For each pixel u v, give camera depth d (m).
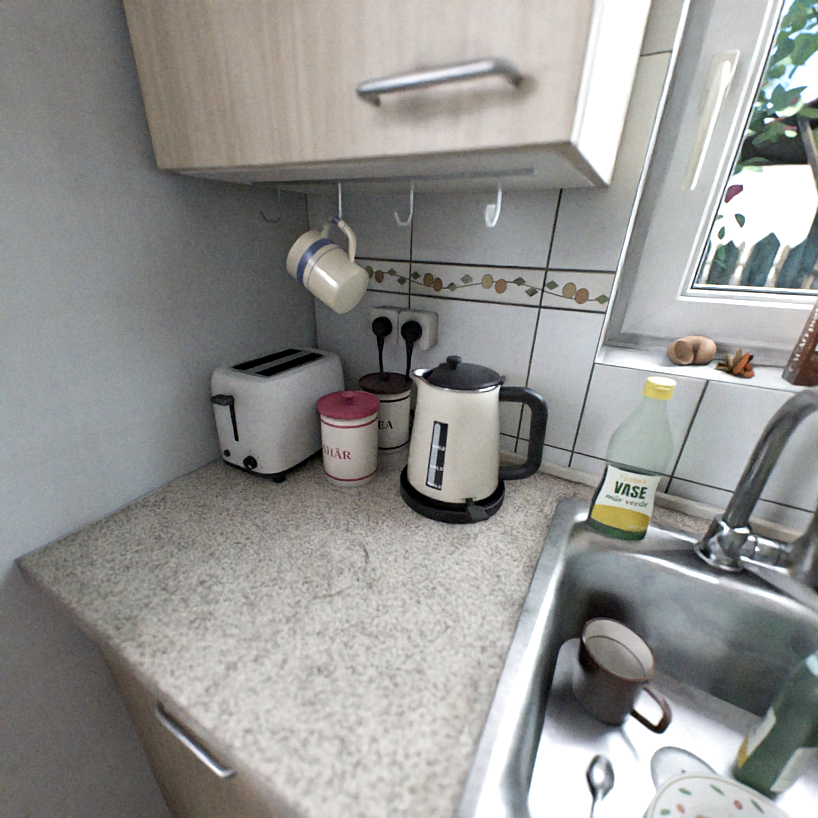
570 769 0.468
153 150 0.561
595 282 0.607
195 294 0.656
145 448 0.643
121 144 0.528
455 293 0.722
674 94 0.599
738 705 0.528
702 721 0.519
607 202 0.568
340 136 0.397
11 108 0.437
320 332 0.919
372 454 0.685
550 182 0.519
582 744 0.491
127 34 0.510
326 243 0.560
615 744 0.493
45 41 0.448
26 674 0.574
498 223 0.647
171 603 0.471
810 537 0.333
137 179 0.552
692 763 0.477
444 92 0.338
